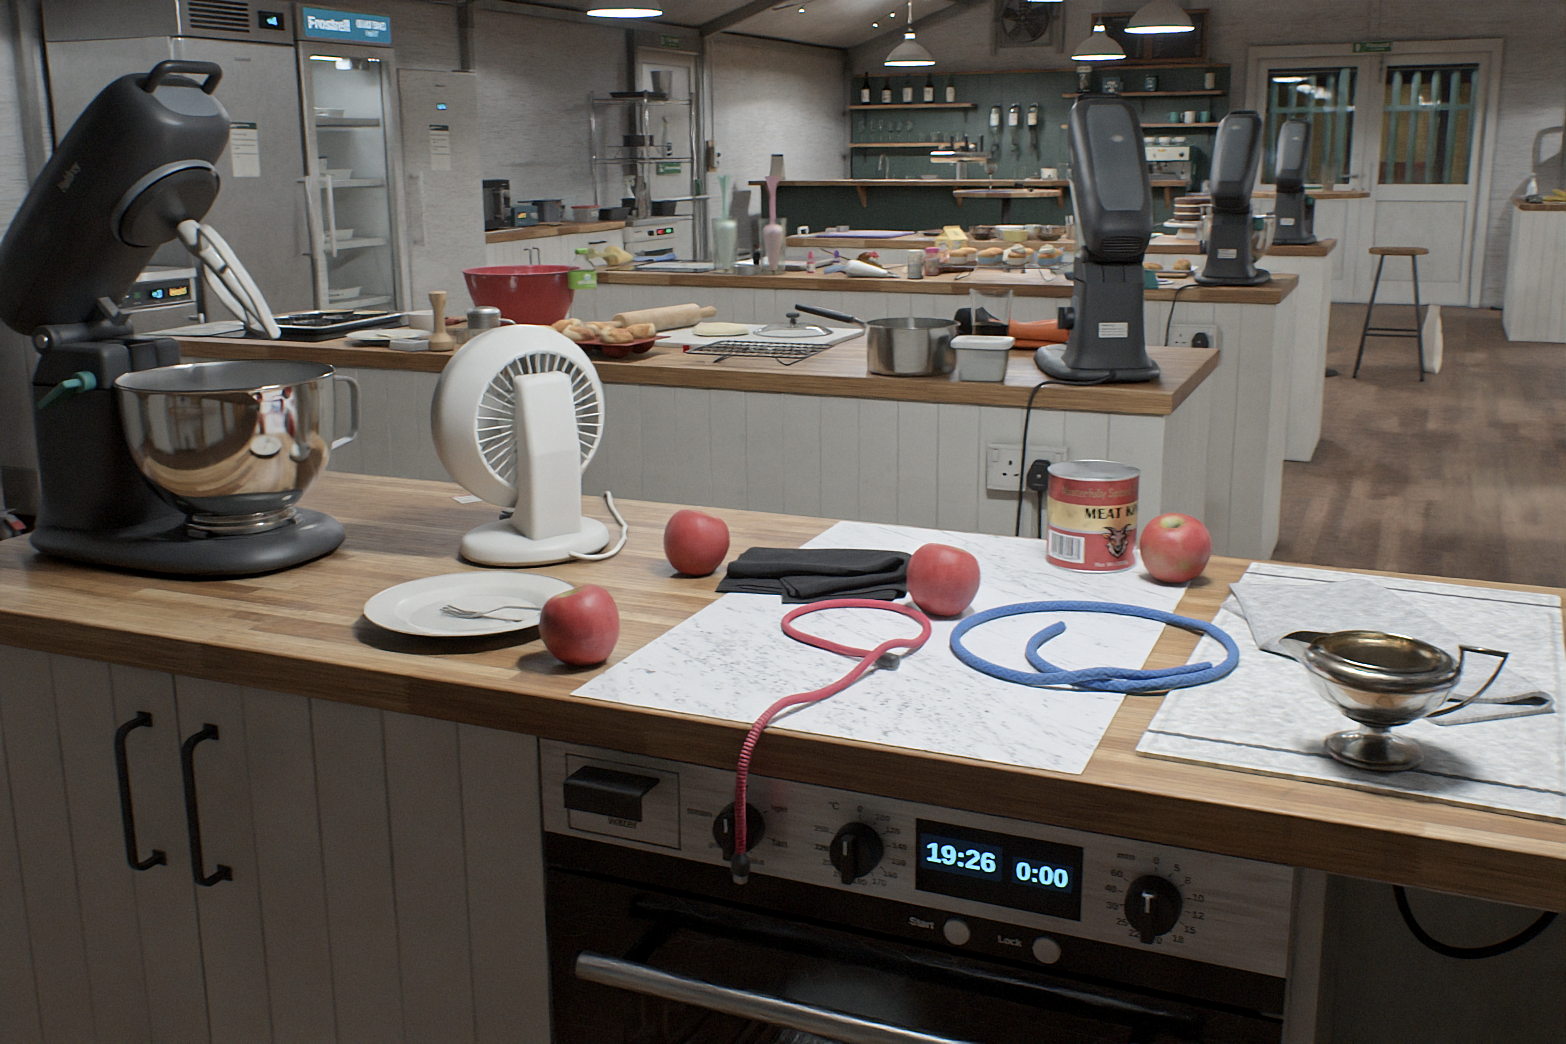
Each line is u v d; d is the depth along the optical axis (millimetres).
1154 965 1066
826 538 1686
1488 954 1292
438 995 1350
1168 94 12520
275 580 1547
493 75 8792
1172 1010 1067
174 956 1482
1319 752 1076
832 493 2944
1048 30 13126
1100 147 2706
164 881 1466
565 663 1289
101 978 1534
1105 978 1083
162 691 1413
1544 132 11766
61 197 1558
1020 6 13061
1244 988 1042
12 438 5242
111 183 1532
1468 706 1148
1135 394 2654
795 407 2939
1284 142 6282
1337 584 1451
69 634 1426
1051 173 13017
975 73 13317
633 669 1270
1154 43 12663
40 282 1603
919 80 13544
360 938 1375
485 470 1574
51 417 1641
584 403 1705
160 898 1473
